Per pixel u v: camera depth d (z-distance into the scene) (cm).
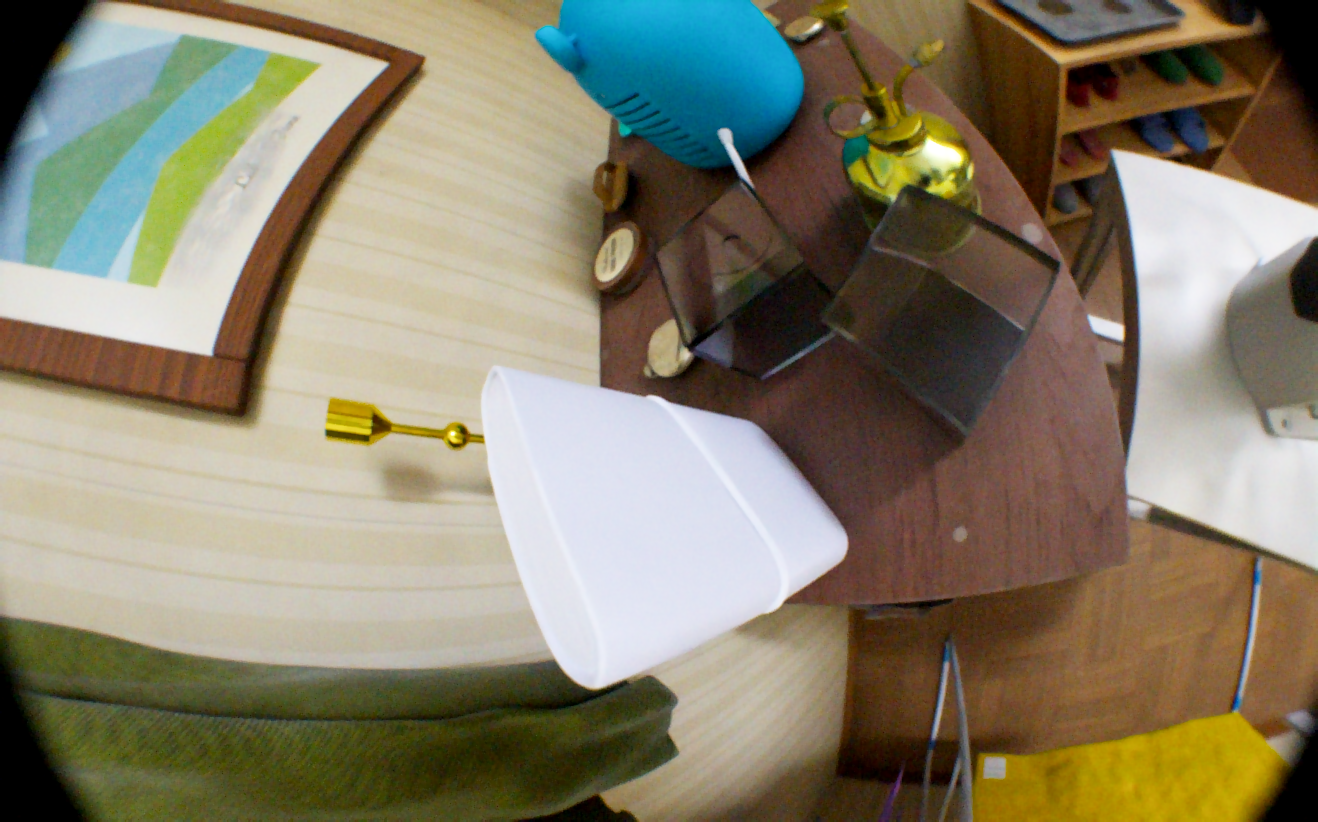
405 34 20.4
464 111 28.5
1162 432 11.1
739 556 11.7
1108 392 8.9
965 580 13.7
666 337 29.1
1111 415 8.8
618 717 13.9
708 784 33.8
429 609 20.4
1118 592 32.1
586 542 8.5
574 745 12.3
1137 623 25.0
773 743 46.5
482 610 23.5
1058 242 50.5
